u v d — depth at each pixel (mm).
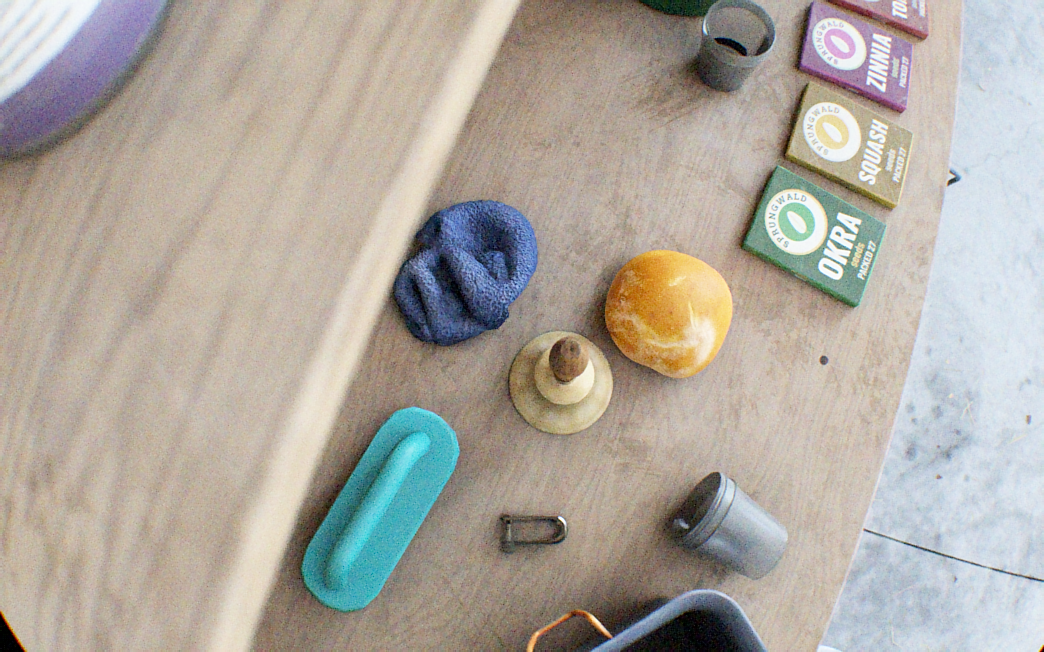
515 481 608
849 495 608
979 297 1540
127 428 121
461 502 604
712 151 672
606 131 674
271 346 124
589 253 649
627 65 689
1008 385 1497
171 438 121
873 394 627
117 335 124
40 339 124
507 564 593
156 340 124
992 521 1431
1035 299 1542
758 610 587
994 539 1421
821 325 639
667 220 657
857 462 614
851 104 673
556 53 690
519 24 696
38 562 114
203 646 113
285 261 128
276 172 131
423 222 653
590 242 651
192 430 121
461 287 603
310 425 125
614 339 609
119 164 131
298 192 130
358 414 617
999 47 1693
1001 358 1511
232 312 125
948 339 1518
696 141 673
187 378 123
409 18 138
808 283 647
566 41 693
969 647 1365
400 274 613
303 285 127
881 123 670
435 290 605
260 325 125
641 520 602
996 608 1384
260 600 128
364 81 135
